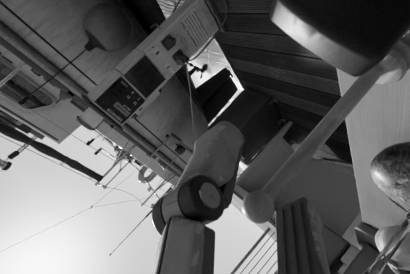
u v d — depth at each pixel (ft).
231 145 0.264
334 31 0.217
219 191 0.205
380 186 0.541
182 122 9.554
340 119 0.314
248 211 0.288
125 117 5.593
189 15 5.505
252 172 7.333
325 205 5.563
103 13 5.336
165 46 5.333
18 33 5.164
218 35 6.628
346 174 5.768
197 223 0.173
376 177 0.536
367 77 0.324
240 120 7.235
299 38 0.248
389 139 0.567
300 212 0.319
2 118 7.274
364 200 0.958
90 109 5.280
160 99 8.319
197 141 0.300
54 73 5.861
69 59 5.937
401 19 0.215
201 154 0.246
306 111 6.455
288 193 6.749
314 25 0.223
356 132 0.639
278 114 7.762
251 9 4.853
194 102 10.548
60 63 5.851
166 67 5.682
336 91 4.970
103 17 5.328
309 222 0.304
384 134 0.566
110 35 5.485
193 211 0.179
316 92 5.479
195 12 5.557
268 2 4.384
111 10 5.412
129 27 5.739
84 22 5.559
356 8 0.220
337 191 5.602
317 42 0.235
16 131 6.070
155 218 0.204
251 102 7.457
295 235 0.302
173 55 5.639
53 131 7.845
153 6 8.363
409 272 1.090
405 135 0.520
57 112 7.607
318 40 0.232
